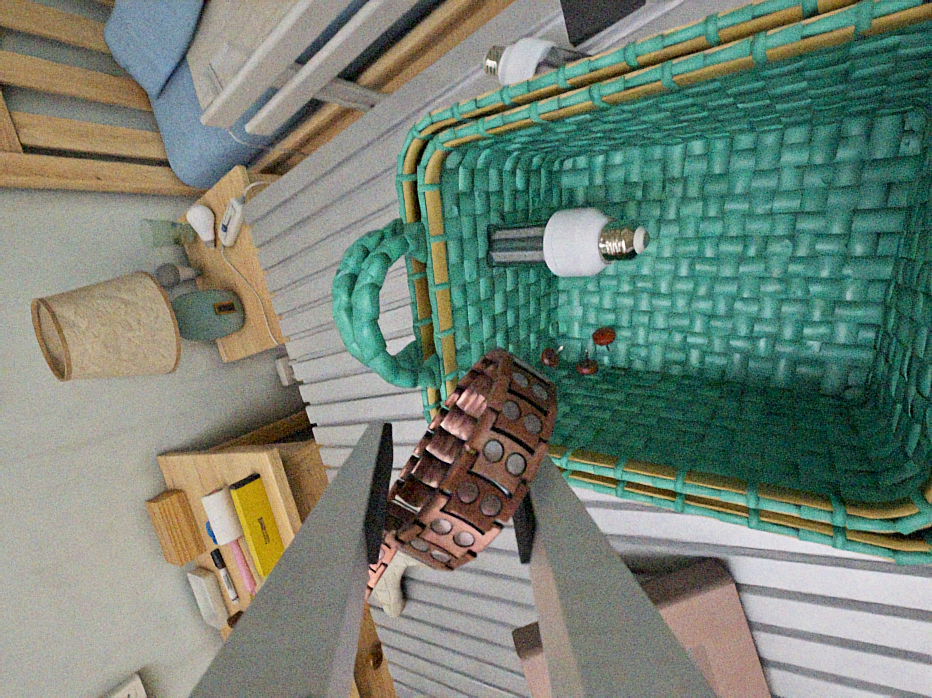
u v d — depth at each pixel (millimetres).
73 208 1047
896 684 353
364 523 81
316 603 65
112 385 1053
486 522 83
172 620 1074
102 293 869
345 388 669
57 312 811
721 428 304
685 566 430
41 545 915
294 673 57
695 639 377
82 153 1078
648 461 283
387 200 531
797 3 179
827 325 320
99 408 1027
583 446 310
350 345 288
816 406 315
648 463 273
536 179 381
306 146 1097
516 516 93
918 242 251
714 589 376
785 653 396
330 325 671
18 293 948
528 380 95
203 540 1049
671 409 336
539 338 422
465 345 355
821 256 312
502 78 376
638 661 59
